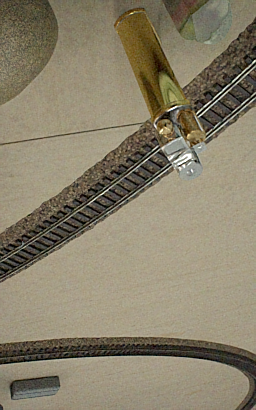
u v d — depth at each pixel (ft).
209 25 0.567
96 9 0.621
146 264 1.237
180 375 2.222
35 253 1.040
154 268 1.266
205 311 1.616
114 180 0.885
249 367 2.324
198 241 1.202
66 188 0.904
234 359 2.146
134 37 0.599
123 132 0.821
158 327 1.634
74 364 1.743
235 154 0.946
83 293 1.287
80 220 0.978
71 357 1.594
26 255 1.025
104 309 1.405
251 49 0.718
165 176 0.935
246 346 2.087
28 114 0.738
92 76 0.708
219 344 1.952
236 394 2.905
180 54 0.713
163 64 0.554
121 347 1.644
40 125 0.763
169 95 0.520
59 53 0.662
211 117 0.820
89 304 1.353
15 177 0.848
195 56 0.723
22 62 0.488
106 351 1.645
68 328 1.458
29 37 0.478
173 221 1.096
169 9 0.598
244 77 0.752
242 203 1.104
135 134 0.827
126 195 0.932
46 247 1.017
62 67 0.683
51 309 1.321
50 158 0.830
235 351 2.055
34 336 1.447
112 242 1.108
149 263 1.236
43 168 0.847
